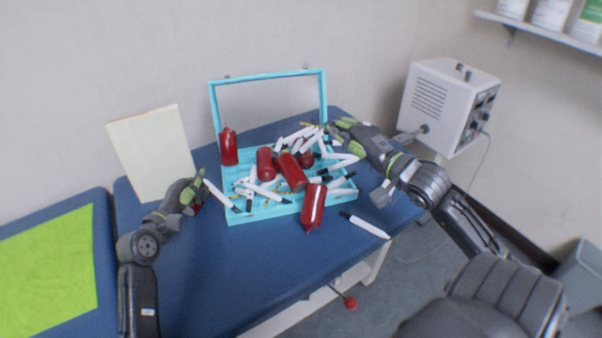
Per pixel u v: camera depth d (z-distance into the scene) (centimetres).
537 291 15.6
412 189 42.3
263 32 90.8
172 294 49.3
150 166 63.3
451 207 40.4
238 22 83.4
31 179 66.3
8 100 52.5
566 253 100.7
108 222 64.5
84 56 60.8
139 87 76.0
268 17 88.4
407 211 68.7
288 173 67.0
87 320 42.1
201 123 97.1
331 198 68.9
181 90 85.4
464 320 12.9
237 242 60.7
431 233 136.6
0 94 50.4
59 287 46.4
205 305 48.2
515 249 124.4
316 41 105.9
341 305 107.1
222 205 69.7
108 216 66.4
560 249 103.2
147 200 69.1
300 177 66.1
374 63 132.9
